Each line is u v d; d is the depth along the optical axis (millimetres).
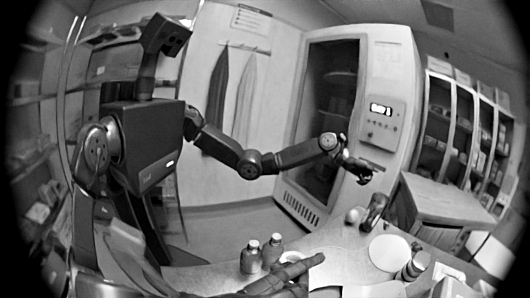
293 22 1469
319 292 181
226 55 1189
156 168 352
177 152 459
